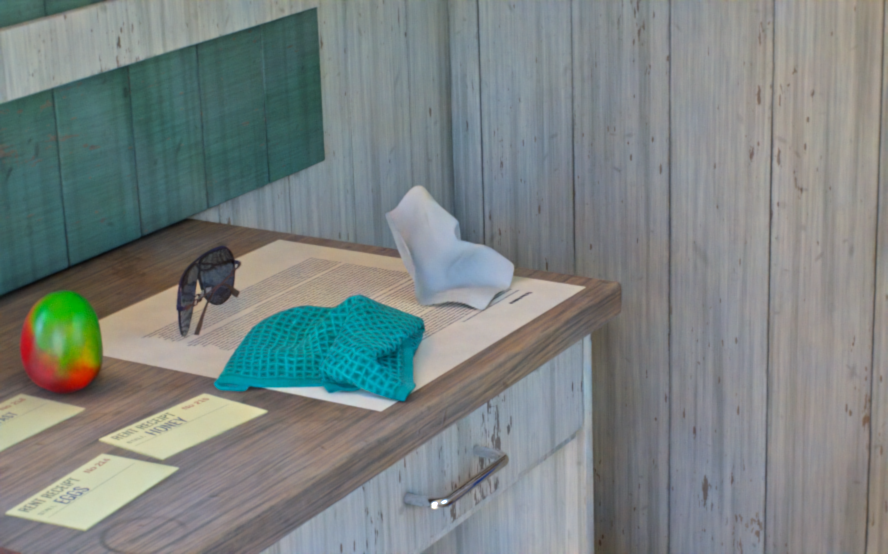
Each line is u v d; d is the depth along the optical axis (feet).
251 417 5.659
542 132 9.020
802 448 8.794
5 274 6.732
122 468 5.344
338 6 8.347
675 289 8.896
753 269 8.672
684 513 9.199
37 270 6.865
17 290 6.836
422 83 8.996
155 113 7.296
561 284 6.699
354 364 5.780
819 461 8.769
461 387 5.872
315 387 5.871
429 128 9.099
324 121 8.370
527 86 8.993
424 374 5.943
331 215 8.507
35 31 6.644
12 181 6.701
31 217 6.804
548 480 6.988
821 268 8.507
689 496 9.160
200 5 7.374
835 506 8.791
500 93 9.075
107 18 6.943
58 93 6.838
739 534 9.081
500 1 8.942
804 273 8.554
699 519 9.167
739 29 8.394
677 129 8.671
